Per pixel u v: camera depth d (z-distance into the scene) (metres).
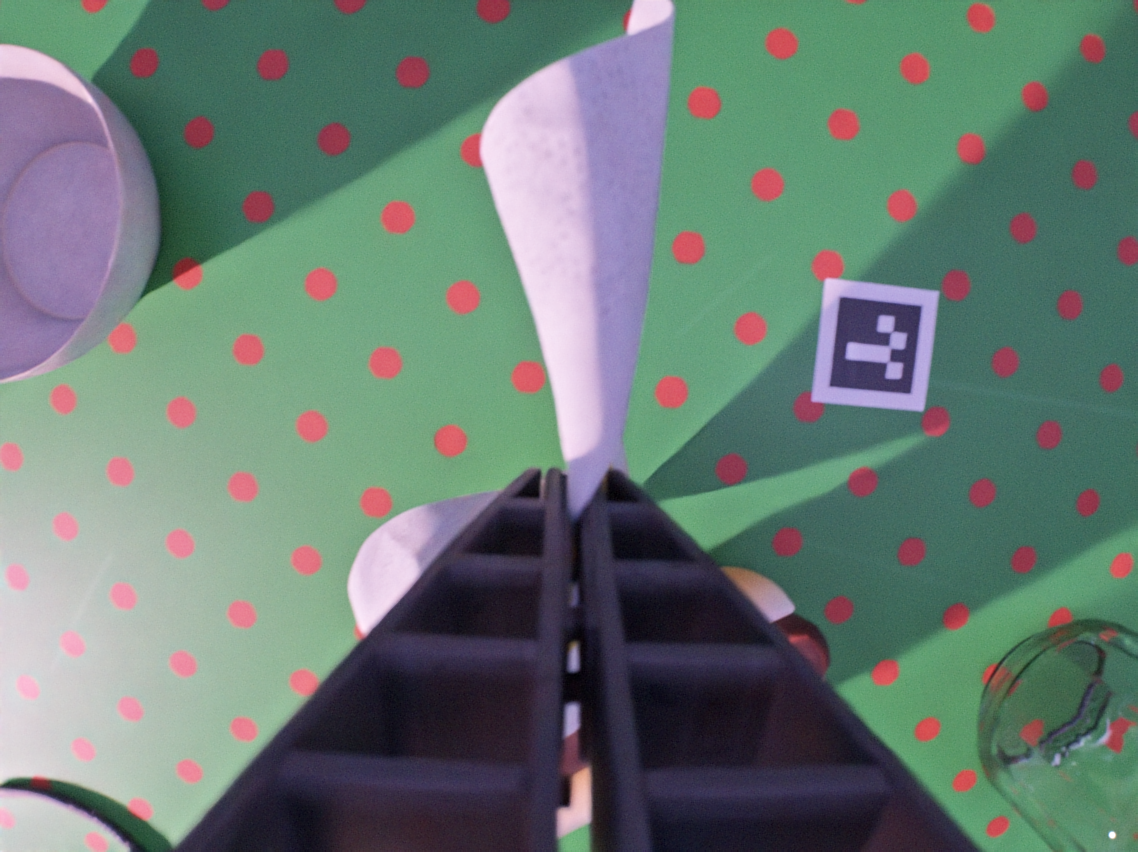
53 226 0.216
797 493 0.236
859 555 0.240
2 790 0.246
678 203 0.222
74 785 0.251
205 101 0.215
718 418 0.232
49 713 0.246
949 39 0.214
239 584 0.239
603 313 0.077
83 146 0.213
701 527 0.237
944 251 0.225
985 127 0.219
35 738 0.248
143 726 0.247
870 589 0.242
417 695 0.058
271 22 0.212
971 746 0.252
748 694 0.058
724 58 0.215
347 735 0.053
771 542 0.238
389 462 0.233
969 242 0.224
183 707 0.246
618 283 0.078
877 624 0.244
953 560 0.240
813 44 0.215
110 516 0.235
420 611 0.064
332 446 0.232
